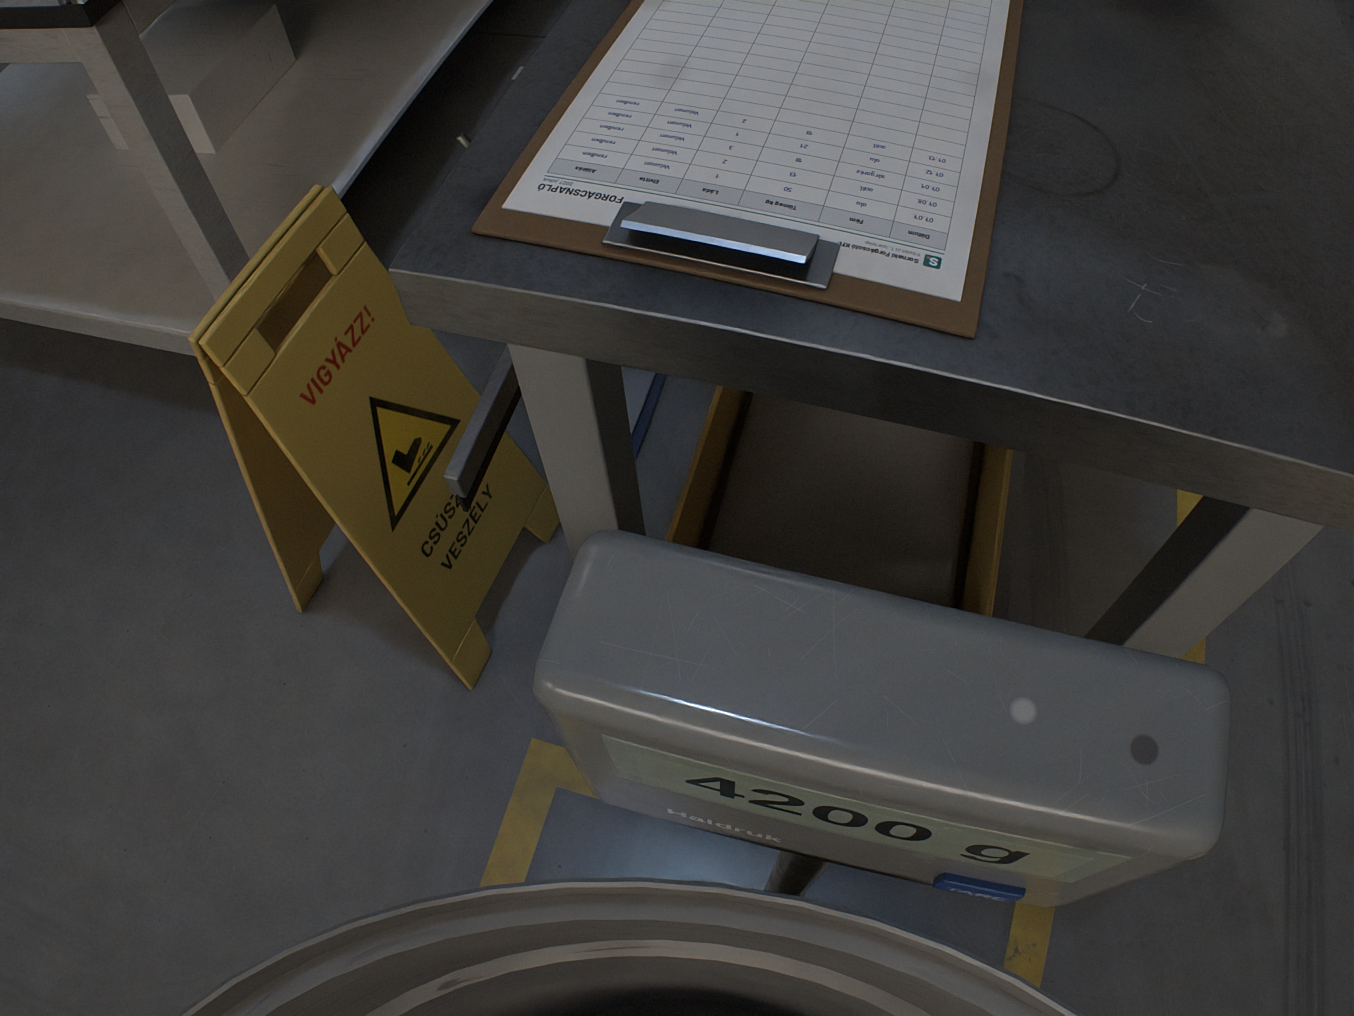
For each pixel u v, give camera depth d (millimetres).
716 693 264
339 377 850
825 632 272
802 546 957
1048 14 497
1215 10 507
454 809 1075
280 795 1084
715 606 278
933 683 263
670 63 465
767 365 385
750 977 526
